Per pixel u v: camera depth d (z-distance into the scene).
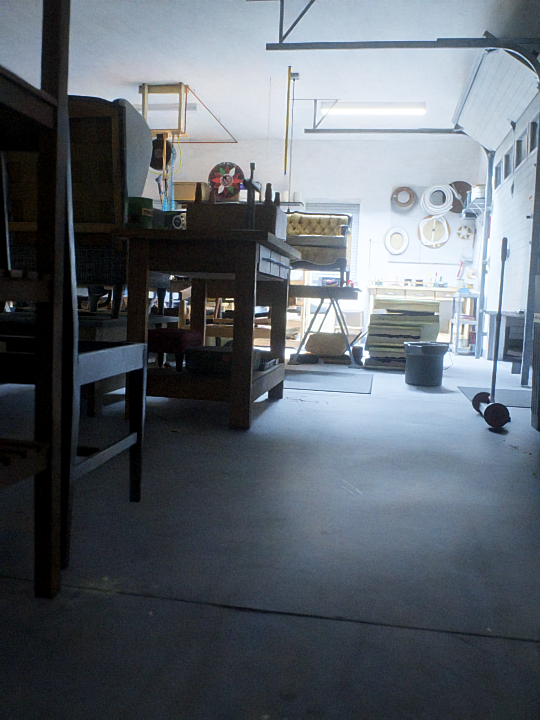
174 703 0.910
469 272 8.521
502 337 7.547
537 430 3.151
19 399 3.431
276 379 3.606
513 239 6.110
